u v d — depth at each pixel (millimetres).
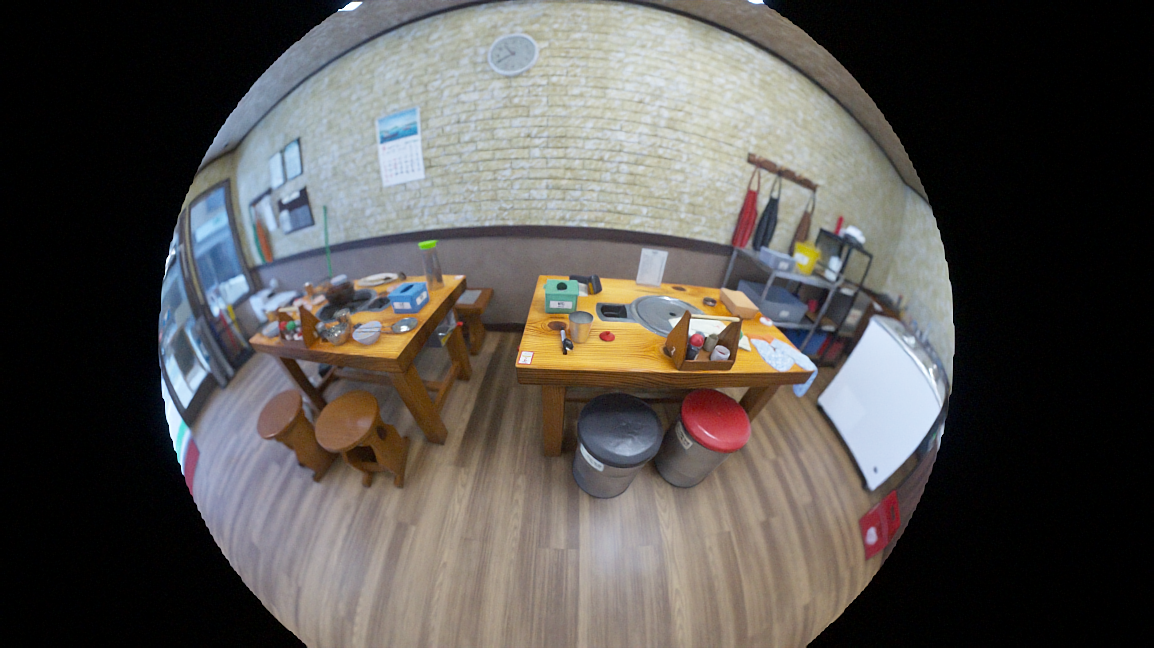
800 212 1253
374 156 1192
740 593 540
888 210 865
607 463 760
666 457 1029
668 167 1249
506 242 1619
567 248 1633
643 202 1407
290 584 339
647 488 1034
